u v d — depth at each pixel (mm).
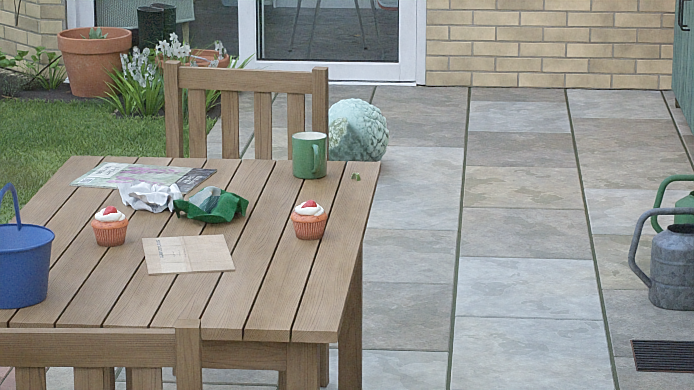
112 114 8056
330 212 3873
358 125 6809
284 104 8222
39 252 3203
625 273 5776
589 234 6216
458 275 5763
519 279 5715
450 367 4967
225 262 3470
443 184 6853
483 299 5523
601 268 5828
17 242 3321
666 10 8424
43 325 3142
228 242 3614
